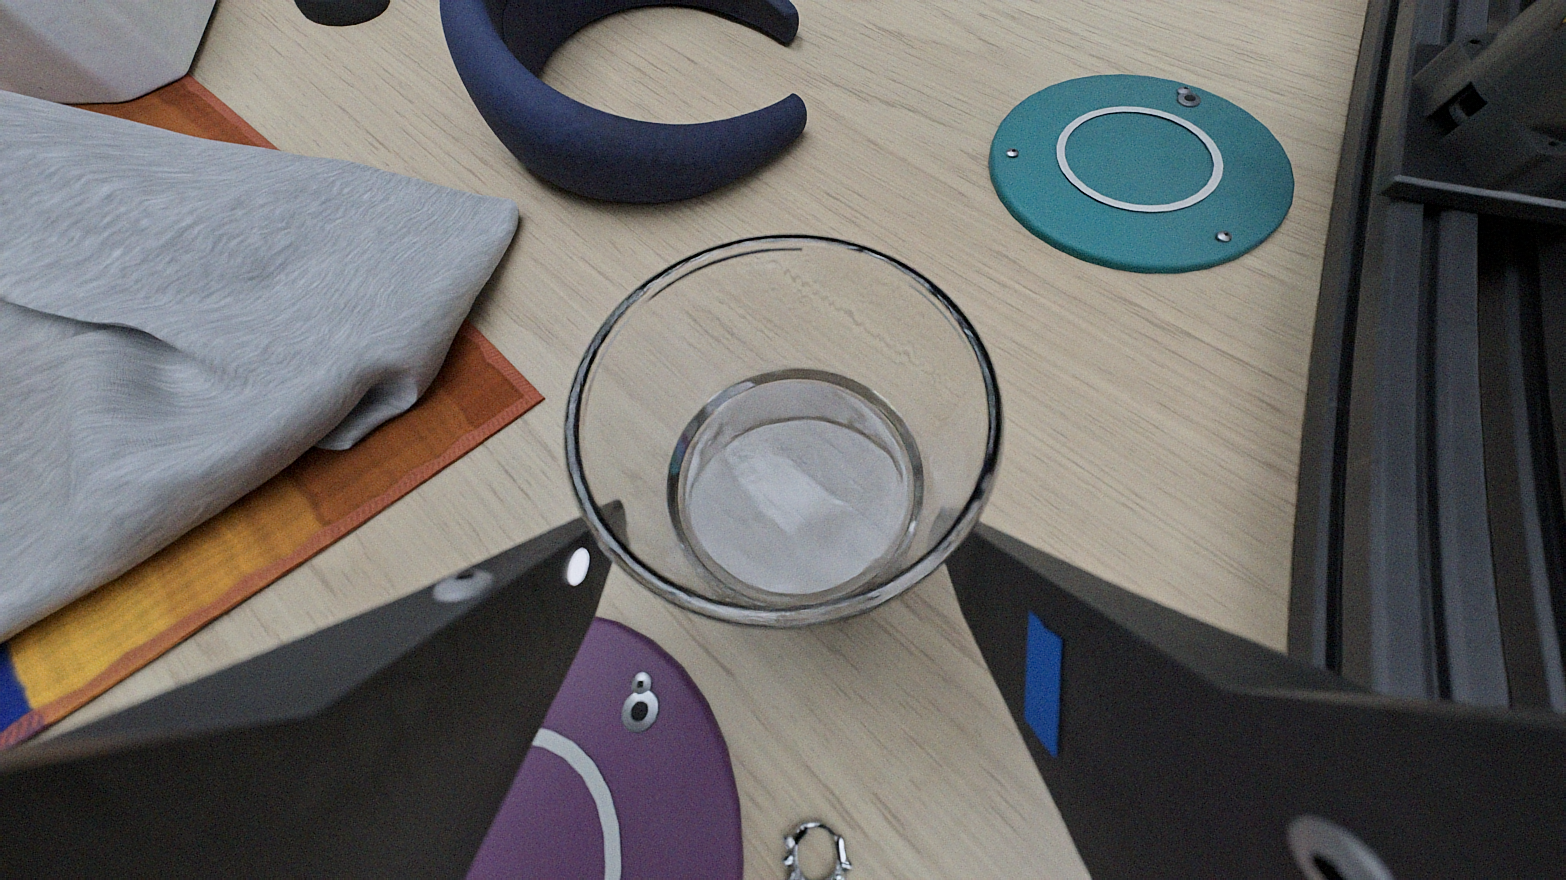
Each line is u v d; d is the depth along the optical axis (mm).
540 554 72
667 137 171
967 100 218
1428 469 125
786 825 110
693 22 245
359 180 194
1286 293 170
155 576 134
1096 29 236
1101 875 66
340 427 147
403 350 144
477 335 166
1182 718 54
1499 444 141
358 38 238
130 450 128
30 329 155
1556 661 116
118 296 156
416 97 221
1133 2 243
